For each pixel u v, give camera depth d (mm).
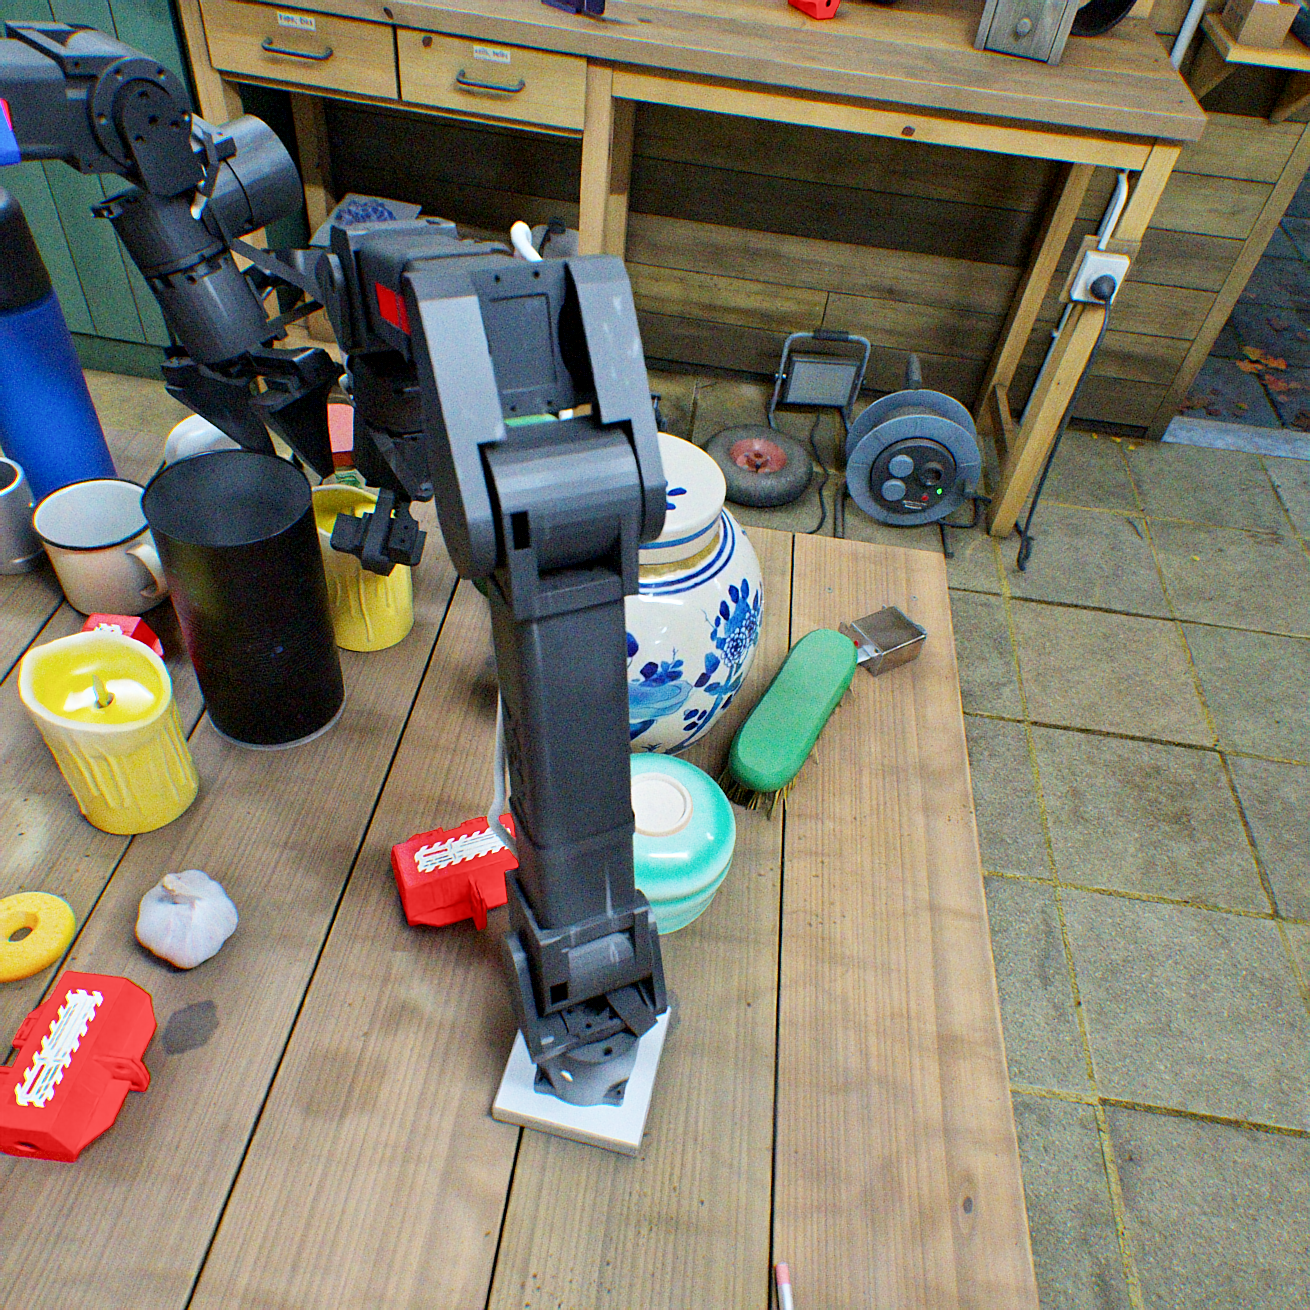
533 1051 578
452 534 445
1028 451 2239
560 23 1759
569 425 438
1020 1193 644
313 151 2368
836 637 884
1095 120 1764
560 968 553
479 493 414
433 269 460
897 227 2430
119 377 2474
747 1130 651
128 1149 612
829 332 2462
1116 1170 1465
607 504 433
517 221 2512
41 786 769
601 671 479
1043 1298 1349
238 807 772
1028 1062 1556
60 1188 596
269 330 754
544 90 1831
